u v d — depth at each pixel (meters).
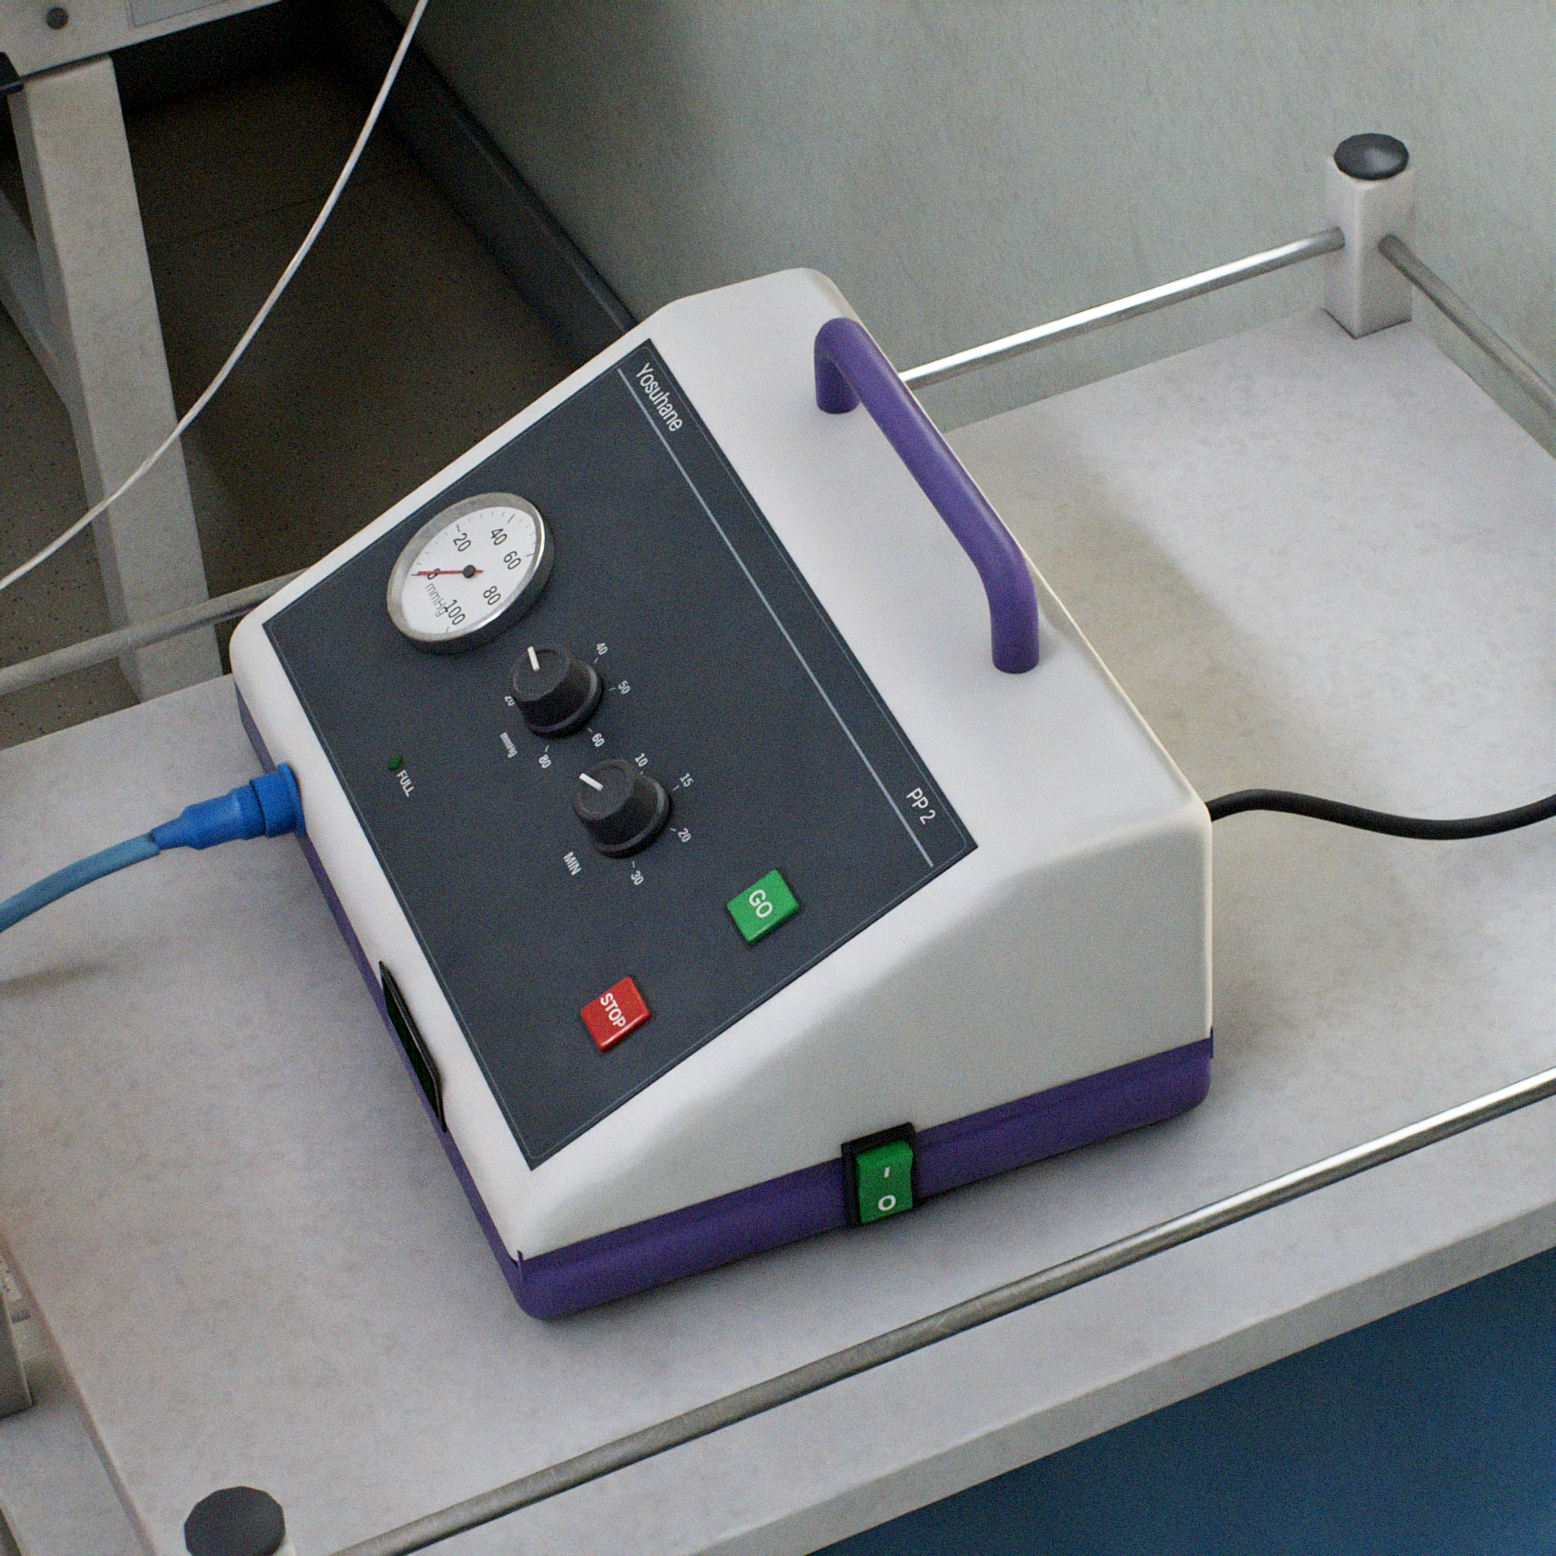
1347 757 1.517
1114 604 1.584
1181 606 1.581
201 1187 1.400
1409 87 1.858
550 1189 1.314
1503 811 1.472
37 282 2.765
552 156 2.970
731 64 2.597
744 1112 1.316
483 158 3.073
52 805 1.536
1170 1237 1.310
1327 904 1.465
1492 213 1.828
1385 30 1.861
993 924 1.308
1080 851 1.304
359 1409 1.329
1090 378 2.264
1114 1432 1.635
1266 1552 1.591
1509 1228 1.363
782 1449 1.309
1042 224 2.256
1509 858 1.477
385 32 3.195
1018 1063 1.347
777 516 1.425
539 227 3.006
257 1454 1.319
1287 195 1.994
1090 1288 1.348
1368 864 1.478
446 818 1.418
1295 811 1.426
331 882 1.451
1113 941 1.330
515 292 3.105
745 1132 1.321
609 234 2.912
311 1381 1.339
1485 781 1.505
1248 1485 1.611
